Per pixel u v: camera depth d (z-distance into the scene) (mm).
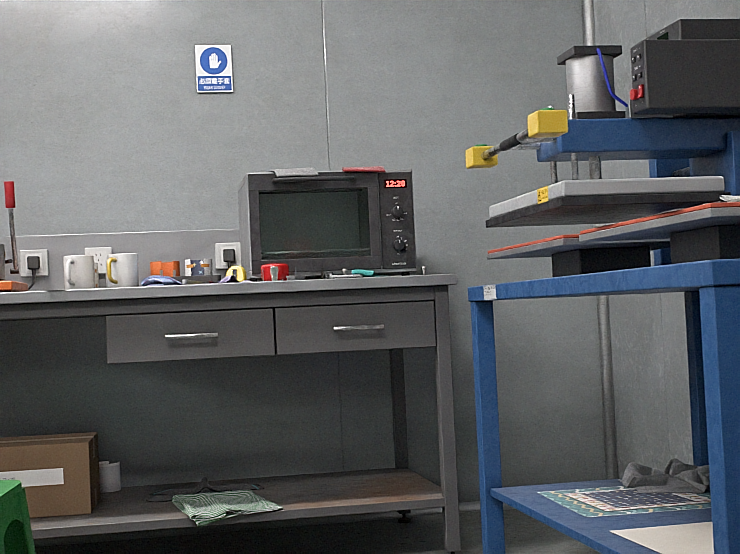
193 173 3976
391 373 3961
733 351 1814
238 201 3815
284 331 3220
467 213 4141
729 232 2105
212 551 3600
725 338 1812
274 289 3189
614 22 4034
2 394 3841
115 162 3932
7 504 1778
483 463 3157
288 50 4049
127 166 3938
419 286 3292
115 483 3717
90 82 3927
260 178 3463
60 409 3872
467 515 4015
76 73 3920
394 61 4114
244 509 3182
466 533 3696
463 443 4108
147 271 3851
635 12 3858
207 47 3993
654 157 2985
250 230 3453
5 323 3851
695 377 3278
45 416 3862
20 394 3851
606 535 2449
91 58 3930
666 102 2720
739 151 2850
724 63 2749
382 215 3536
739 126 2885
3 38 3882
